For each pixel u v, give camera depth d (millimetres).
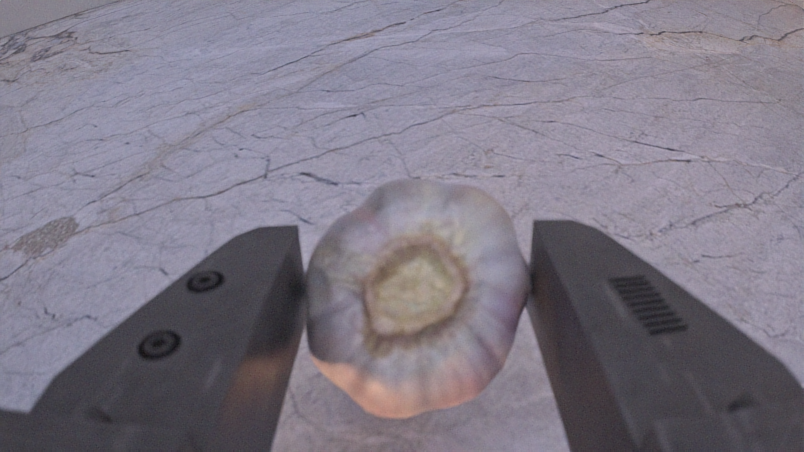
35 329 217
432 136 311
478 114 326
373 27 416
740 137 312
